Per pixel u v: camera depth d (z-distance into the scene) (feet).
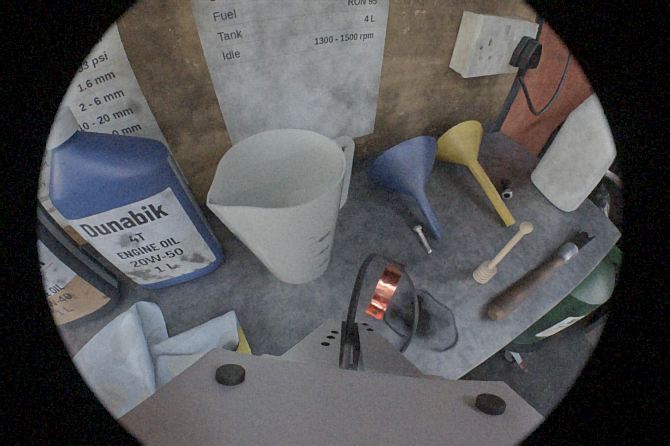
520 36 1.052
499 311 0.880
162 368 0.786
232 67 0.822
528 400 2.973
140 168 0.627
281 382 0.166
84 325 0.887
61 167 0.539
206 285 1.022
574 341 3.418
